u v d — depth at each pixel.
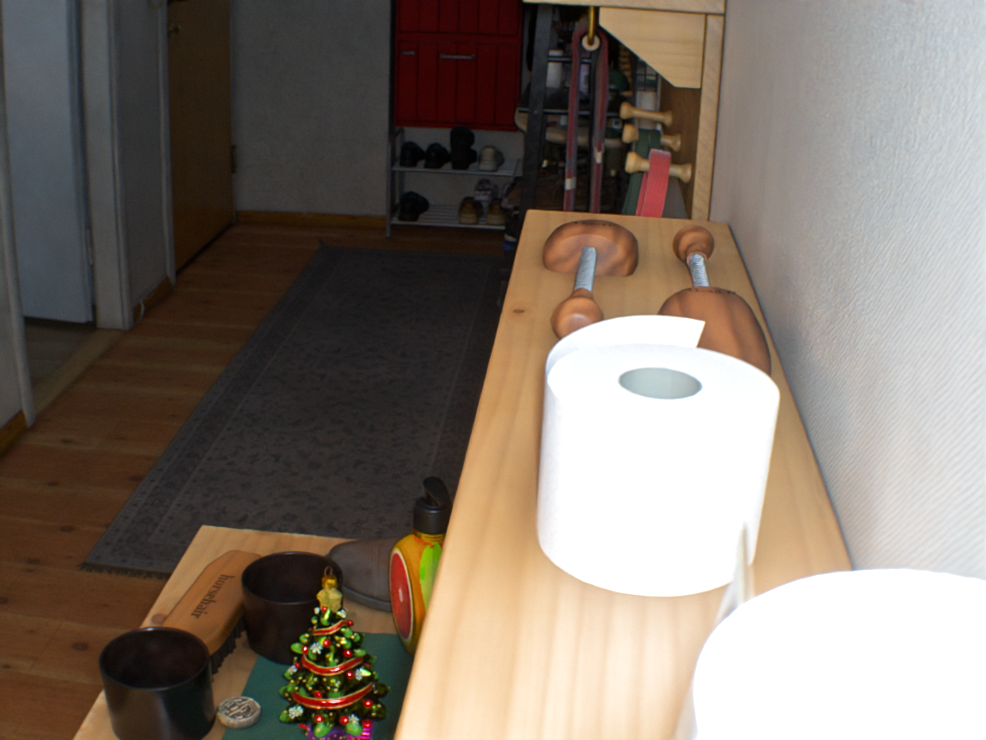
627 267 0.829
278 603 0.985
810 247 0.624
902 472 0.417
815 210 0.614
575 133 1.575
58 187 3.636
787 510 0.516
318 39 4.803
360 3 4.728
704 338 0.658
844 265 0.538
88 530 2.634
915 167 0.421
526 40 4.936
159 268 4.148
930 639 0.112
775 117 0.760
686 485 0.431
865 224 0.499
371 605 1.110
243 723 0.924
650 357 0.490
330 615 0.882
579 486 0.448
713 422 0.431
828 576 0.464
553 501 0.464
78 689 2.083
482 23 4.752
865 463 0.474
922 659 0.108
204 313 4.028
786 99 0.718
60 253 3.726
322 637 0.886
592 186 1.613
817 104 0.617
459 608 0.439
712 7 1.064
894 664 0.108
